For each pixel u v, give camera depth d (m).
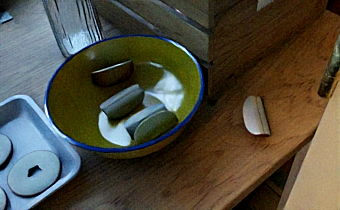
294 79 0.509
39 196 0.386
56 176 0.419
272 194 1.182
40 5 0.695
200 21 0.405
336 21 0.592
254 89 0.502
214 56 0.443
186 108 0.459
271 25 0.499
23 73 0.562
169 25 0.466
